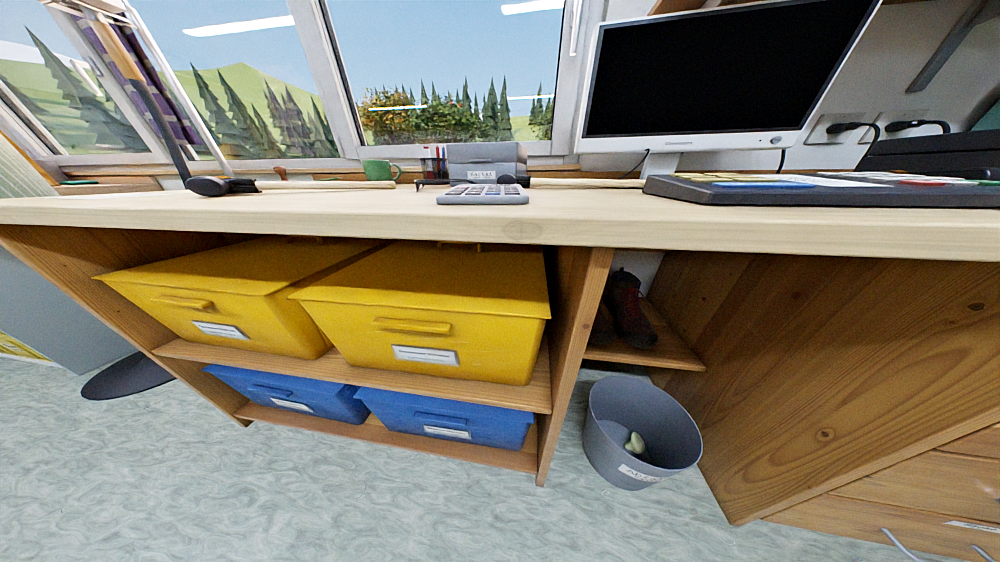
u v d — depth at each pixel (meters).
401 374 0.439
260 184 0.393
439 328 0.319
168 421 0.717
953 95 0.524
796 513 0.415
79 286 0.420
